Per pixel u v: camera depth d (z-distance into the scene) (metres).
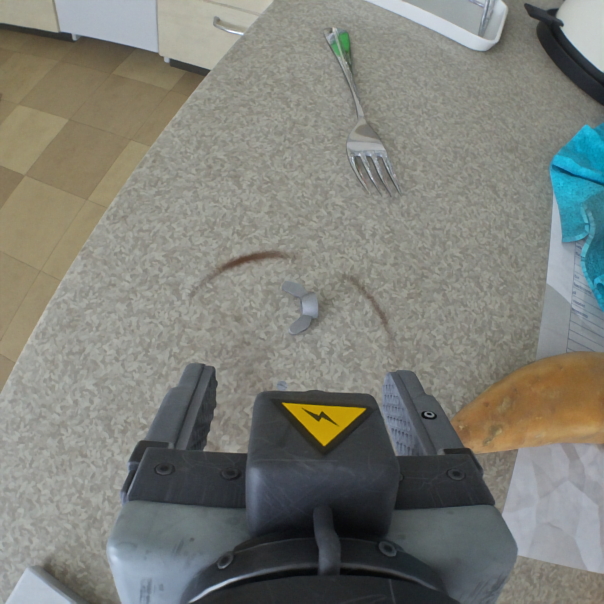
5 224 1.221
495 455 0.265
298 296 0.274
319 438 0.083
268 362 0.265
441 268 0.307
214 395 0.170
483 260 0.316
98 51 1.537
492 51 0.424
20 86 1.427
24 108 1.390
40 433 0.229
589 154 0.377
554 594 0.235
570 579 0.239
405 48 0.396
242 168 0.313
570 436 0.240
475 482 0.099
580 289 0.322
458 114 0.370
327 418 0.089
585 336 0.307
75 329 0.254
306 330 0.276
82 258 0.271
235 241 0.291
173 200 0.295
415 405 0.149
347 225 0.308
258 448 0.080
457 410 0.272
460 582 0.078
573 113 0.410
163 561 0.075
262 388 0.259
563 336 0.304
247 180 0.309
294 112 0.340
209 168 0.309
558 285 0.320
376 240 0.307
